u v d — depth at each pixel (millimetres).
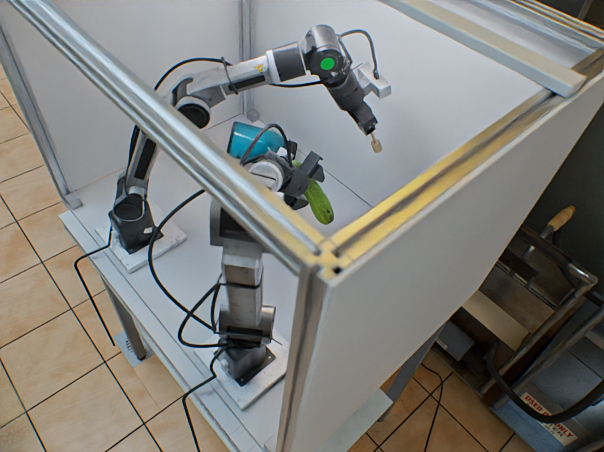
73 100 1049
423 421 1800
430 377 1917
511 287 1418
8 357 1834
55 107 1030
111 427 1698
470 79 853
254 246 630
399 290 516
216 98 828
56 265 2122
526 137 493
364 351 590
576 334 1300
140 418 1729
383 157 1122
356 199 1259
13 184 2415
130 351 1890
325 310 378
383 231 390
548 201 2029
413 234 416
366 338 550
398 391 1543
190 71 1226
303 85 862
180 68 1198
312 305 392
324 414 671
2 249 2155
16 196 2365
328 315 386
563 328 1748
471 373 1826
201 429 1718
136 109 474
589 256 2002
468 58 836
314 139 1290
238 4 1199
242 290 684
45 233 2231
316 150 1308
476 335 1801
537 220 2115
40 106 1005
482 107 863
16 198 2356
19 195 2370
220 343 830
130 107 485
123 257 1062
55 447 1641
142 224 1049
